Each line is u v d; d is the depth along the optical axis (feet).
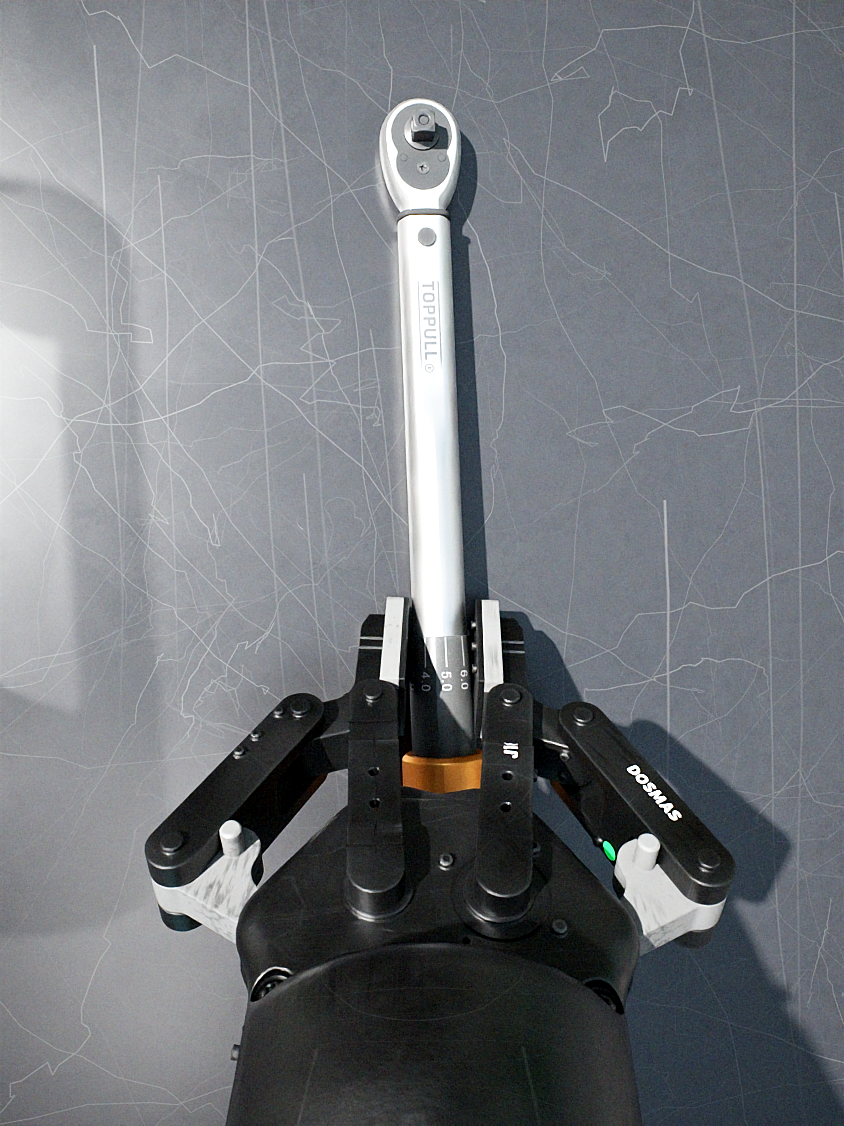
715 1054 0.994
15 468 0.939
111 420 0.948
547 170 0.988
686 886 0.674
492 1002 0.509
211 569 0.955
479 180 0.982
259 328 0.961
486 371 0.980
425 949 0.532
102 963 0.942
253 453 0.959
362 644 0.881
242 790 0.721
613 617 0.989
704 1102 0.992
